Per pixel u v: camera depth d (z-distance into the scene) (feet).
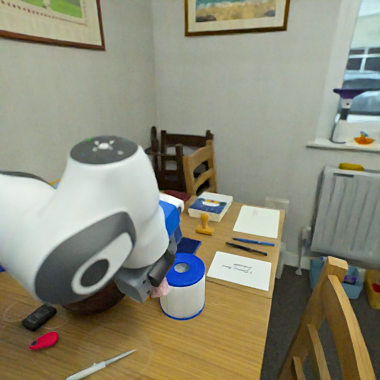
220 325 1.928
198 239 2.919
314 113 4.966
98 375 1.618
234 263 2.537
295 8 4.507
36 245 0.776
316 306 1.877
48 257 0.761
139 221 1.014
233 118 5.544
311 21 4.490
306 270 6.095
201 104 5.689
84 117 4.091
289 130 5.230
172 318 1.974
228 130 5.673
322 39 4.522
